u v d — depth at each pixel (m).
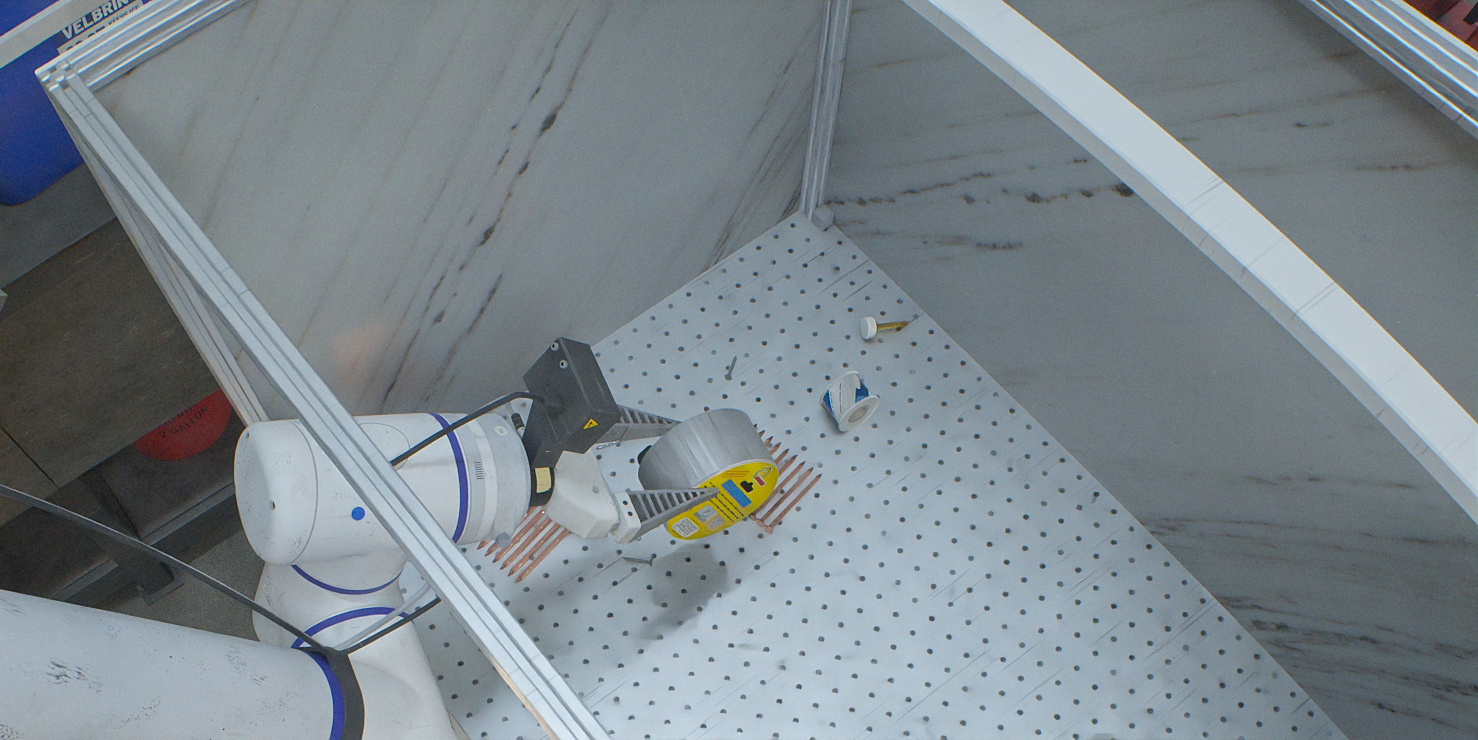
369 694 0.835
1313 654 1.115
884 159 1.194
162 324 1.570
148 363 1.611
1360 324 0.561
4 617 0.600
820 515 1.235
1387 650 1.022
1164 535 1.200
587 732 0.528
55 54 1.219
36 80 1.230
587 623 1.207
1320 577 1.043
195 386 1.702
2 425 1.533
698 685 1.183
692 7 0.979
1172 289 0.980
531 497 0.918
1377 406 0.556
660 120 1.077
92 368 1.555
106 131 0.646
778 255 1.335
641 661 1.193
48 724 0.621
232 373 0.966
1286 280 0.570
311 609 0.898
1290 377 0.929
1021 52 0.619
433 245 1.022
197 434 1.990
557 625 1.216
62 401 1.568
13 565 1.987
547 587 1.221
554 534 1.239
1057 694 1.168
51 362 1.502
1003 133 1.028
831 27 1.093
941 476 1.244
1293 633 1.122
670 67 1.026
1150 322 1.028
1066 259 1.067
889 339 1.297
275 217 0.887
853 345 1.296
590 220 1.131
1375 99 0.698
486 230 1.050
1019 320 1.180
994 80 0.992
